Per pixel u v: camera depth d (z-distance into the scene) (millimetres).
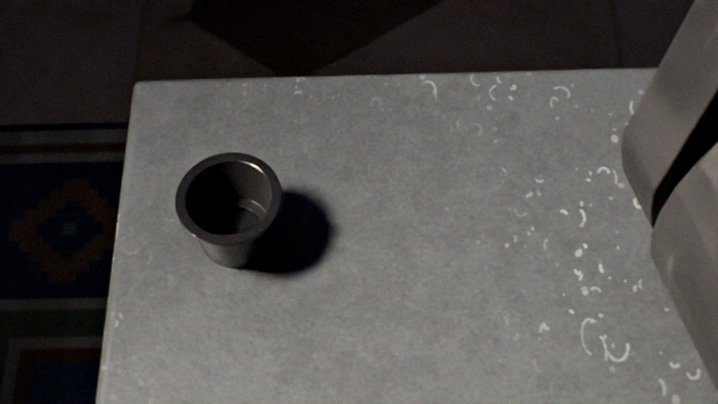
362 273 463
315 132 499
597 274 459
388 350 446
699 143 163
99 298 1340
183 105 508
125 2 1572
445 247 468
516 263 463
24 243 1380
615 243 466
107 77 1508
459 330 449
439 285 459
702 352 154
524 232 470
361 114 503
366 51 1515
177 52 1525
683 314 157
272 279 463
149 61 1519
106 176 1424
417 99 506
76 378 1290
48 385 1287
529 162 487
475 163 488
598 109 499
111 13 1563
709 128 163
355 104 505
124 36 1542
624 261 462
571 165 486
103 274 1355
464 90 507
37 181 1424
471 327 450
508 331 448
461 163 488
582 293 455
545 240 468
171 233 476
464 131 496
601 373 438
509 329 449
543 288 457
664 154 154
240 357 447
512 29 1524
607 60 1493
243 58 1516
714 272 144
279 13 1552
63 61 1524
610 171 483
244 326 453
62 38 1544
